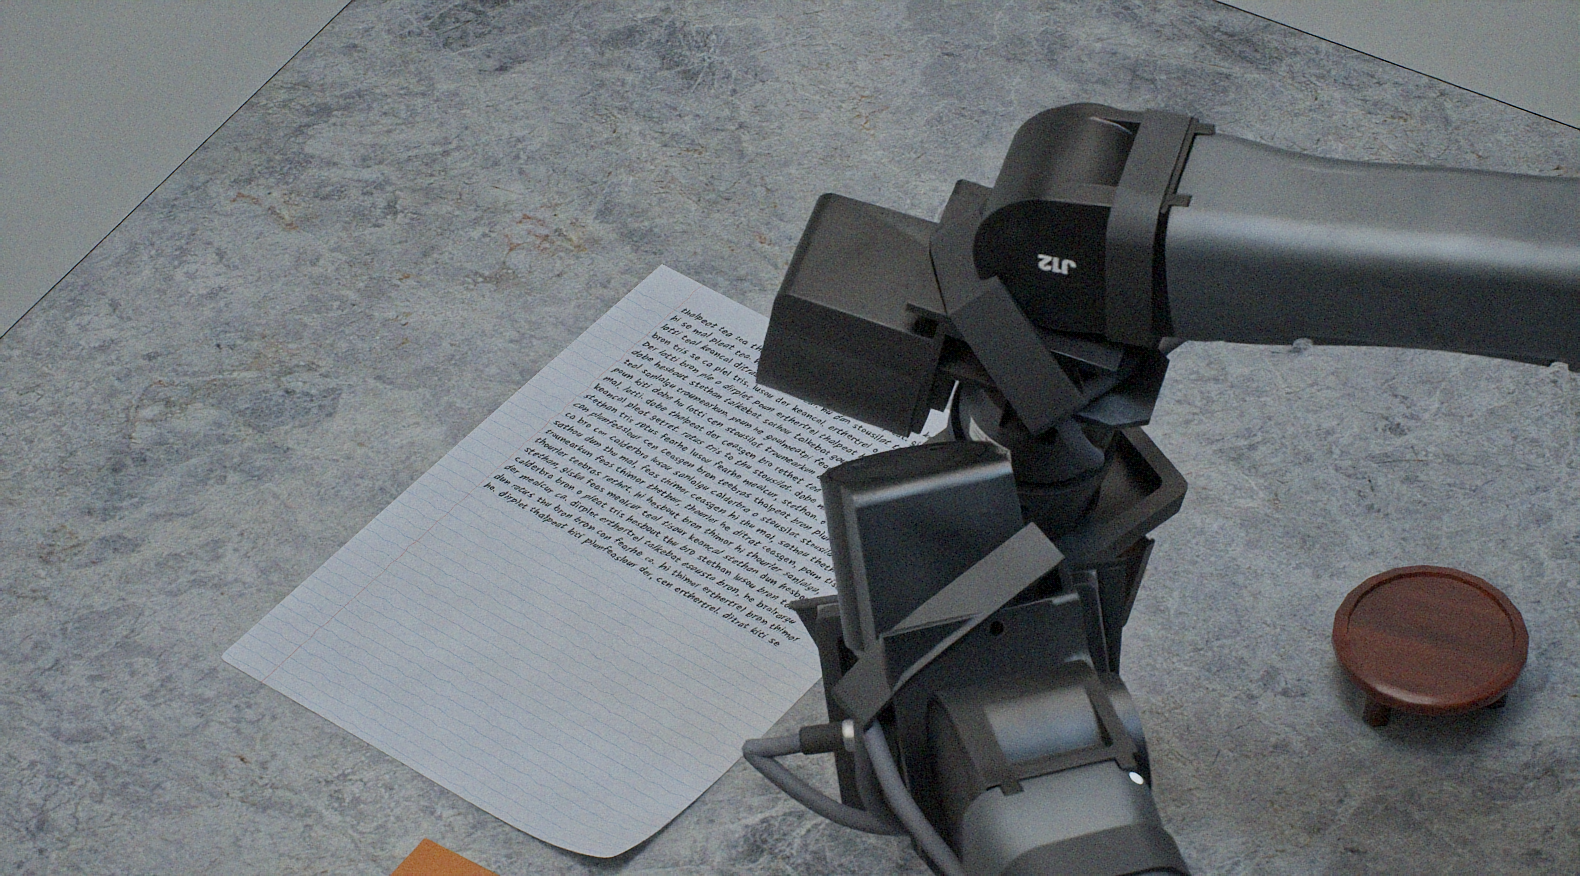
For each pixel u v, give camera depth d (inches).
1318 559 77.78
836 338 63.78
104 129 82.73
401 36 87.95
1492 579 77.38
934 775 59.87
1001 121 85.88
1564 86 84.94
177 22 83.58
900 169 84.98
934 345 63.26
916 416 64.32
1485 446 79.61
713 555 78.07
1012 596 59.93
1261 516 78.52
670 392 80.89
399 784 74.61
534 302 82.62
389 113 86.36
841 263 64.01
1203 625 76.76
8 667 76.58
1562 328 59.96
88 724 75.65
